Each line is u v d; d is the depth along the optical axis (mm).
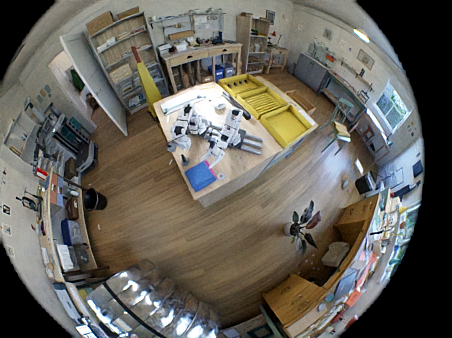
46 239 391
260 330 410
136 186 1557
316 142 1643
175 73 1845
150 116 2129
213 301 856
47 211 540
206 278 1016
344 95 1676
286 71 2802
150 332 208
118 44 1171
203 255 1149
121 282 469
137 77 1917
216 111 930
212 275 1030
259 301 782
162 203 1440
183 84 2123
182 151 794
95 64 1148
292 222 1099
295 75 2609
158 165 1670
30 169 523
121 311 272
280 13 1320
